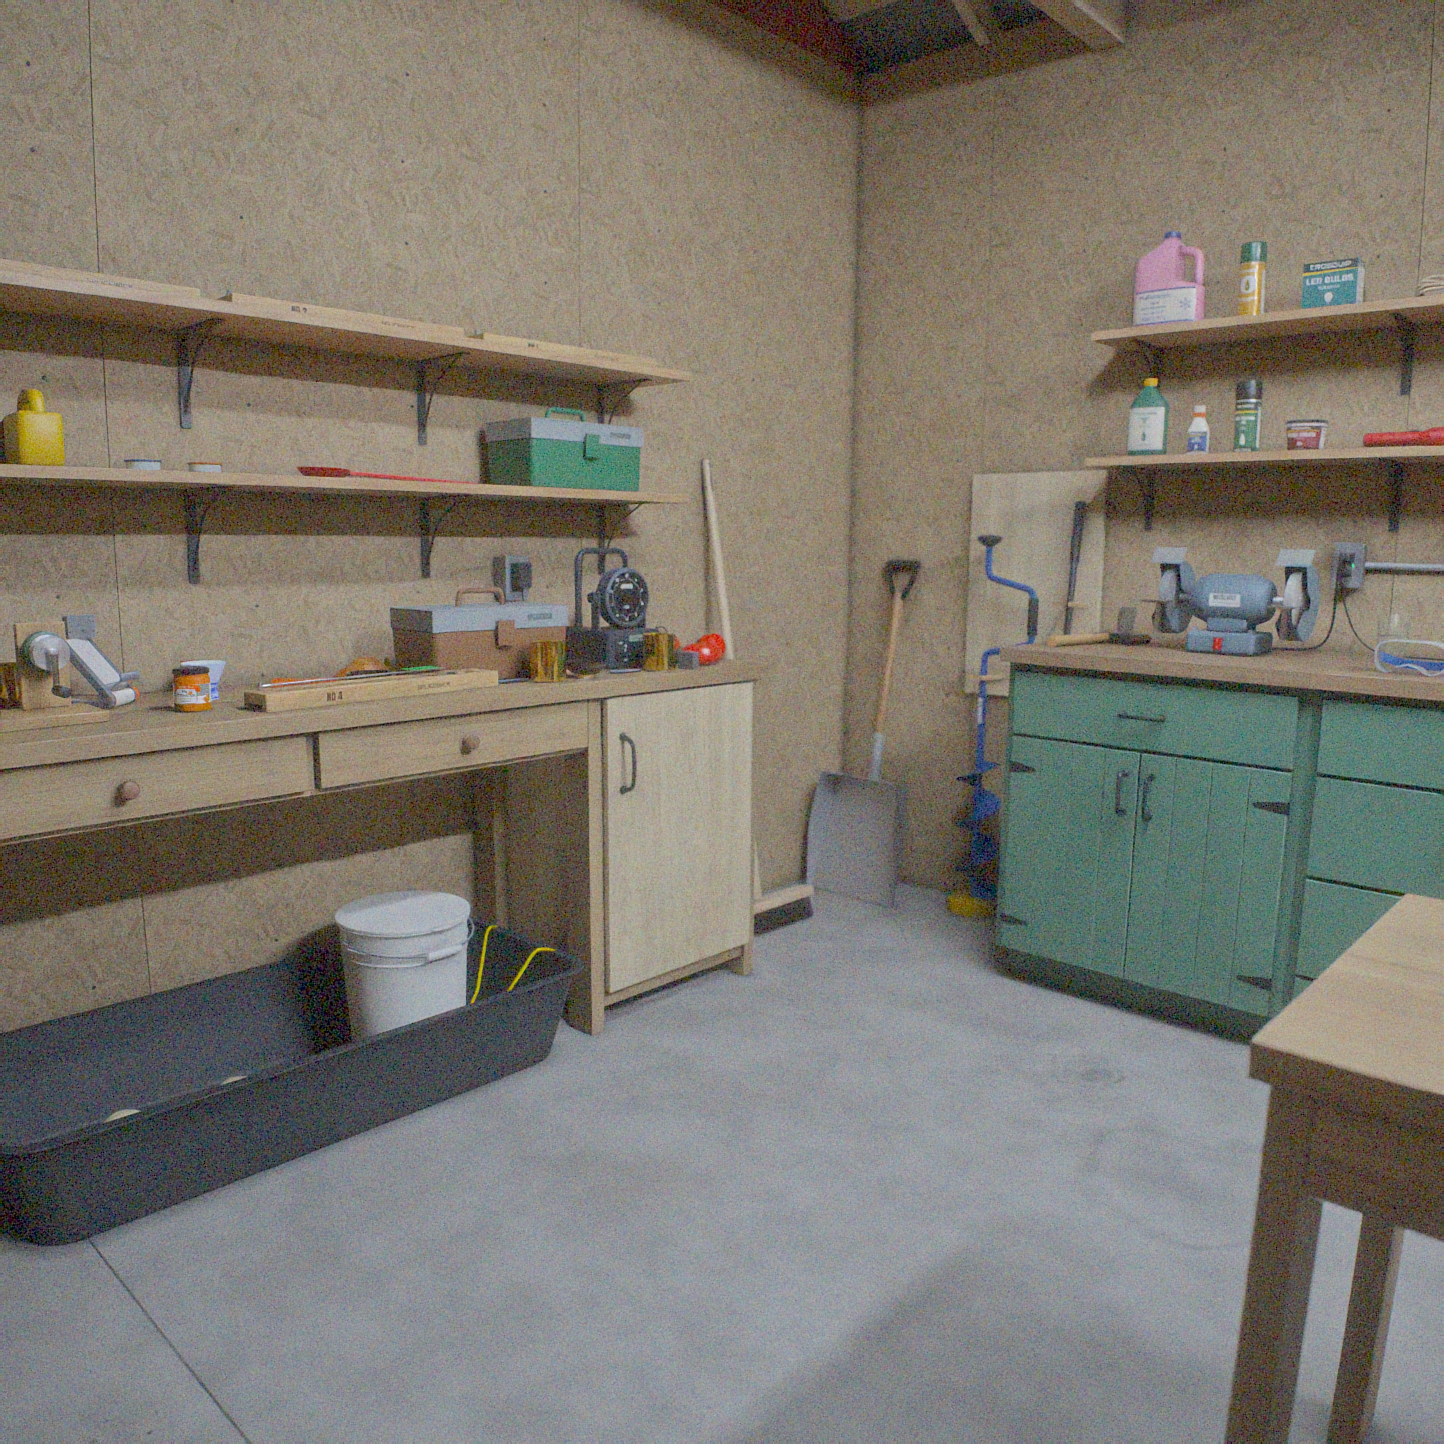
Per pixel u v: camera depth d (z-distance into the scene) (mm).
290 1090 2067
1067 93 3231
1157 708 2655
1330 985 1101
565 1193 2034
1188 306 2933
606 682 2564
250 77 2292
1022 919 2972
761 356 3529
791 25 3444
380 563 2663
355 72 2457
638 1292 1759
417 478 2547
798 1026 2767
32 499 2105
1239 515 3051
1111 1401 1523
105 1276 1759
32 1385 1513
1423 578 2758
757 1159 2157
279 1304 1709
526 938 2733
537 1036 2514
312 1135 2139
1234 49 2901
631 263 3103
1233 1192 2037
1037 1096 2412
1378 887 2360
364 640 2657
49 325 2086
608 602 2774
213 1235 1880
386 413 2625
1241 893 2566
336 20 2408
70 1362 1563
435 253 2663
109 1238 1860
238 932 2514
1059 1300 1741
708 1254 1859
